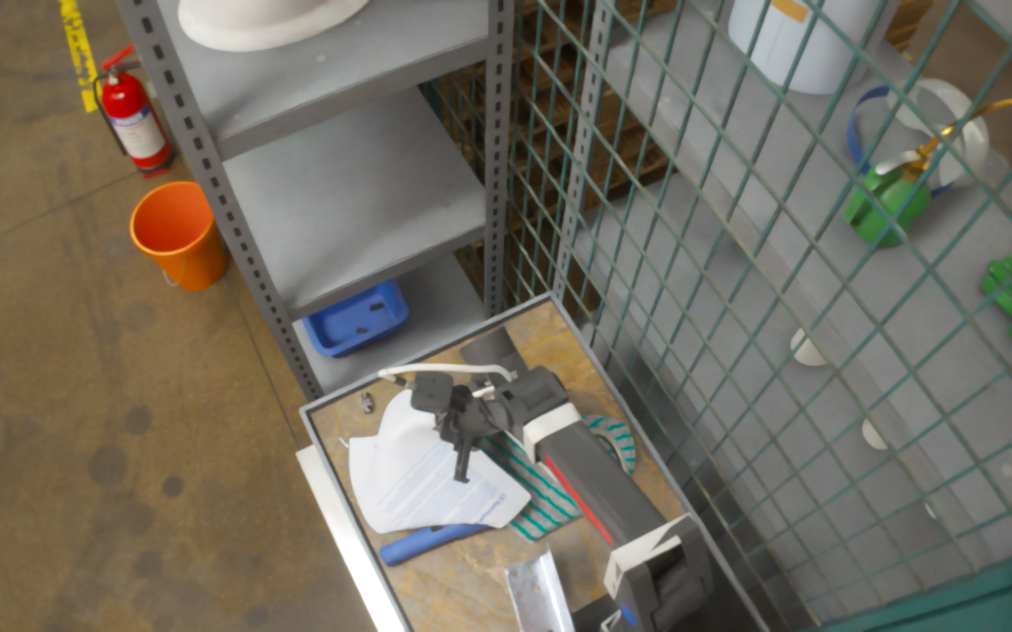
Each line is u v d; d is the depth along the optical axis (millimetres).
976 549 727
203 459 2174
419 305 1814
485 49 1032
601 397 1260
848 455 1208
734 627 1095
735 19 998
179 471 2155
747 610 1106
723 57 1007
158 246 2374
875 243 637
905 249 872
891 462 1202
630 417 1237
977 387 790
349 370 1734
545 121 1161
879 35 912
